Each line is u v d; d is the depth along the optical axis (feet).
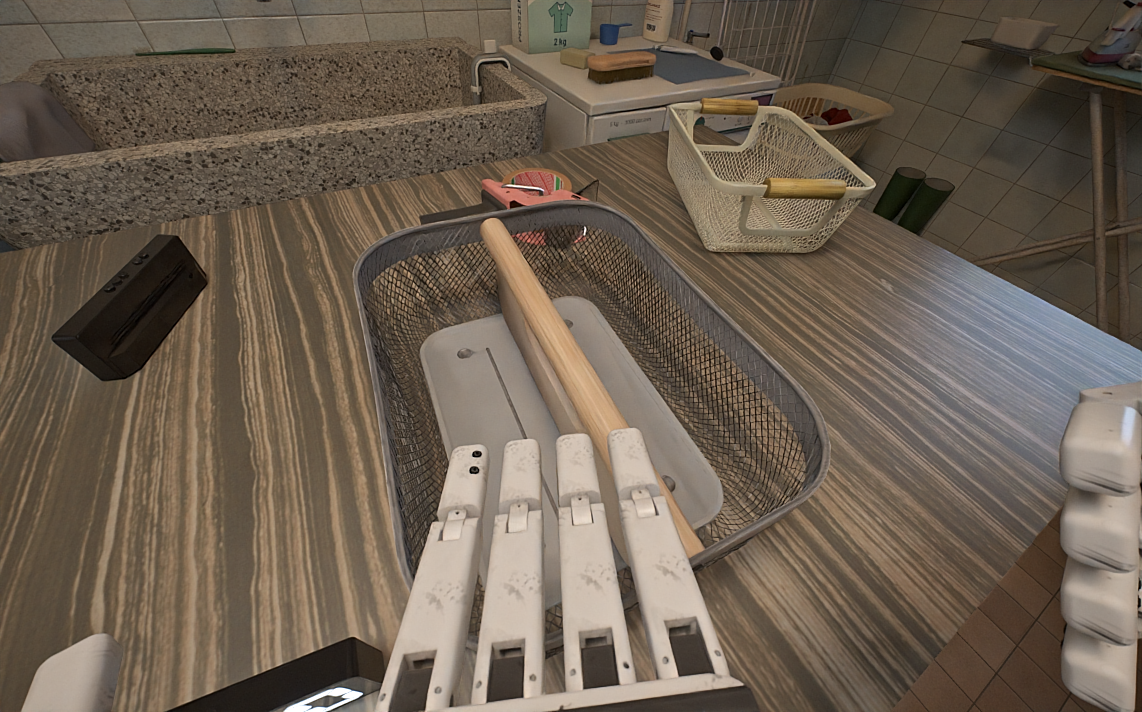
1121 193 4.429
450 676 0.300
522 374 1.399
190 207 2.166
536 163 2.539
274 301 1.585
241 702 0.666
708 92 3.347
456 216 1.810
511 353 1.461
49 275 1.616
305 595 0.938
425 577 0.367
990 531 1.124
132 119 2.952
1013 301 1.840
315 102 3.409
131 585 0.933
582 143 3.157
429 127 2.480
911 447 1.292
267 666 0.849
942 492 1.194
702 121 3.404
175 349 1.400
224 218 1.949
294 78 3.257
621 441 0.509
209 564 0.969
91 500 1.053
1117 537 0.322
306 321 1.522
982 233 5.889
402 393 1.249
